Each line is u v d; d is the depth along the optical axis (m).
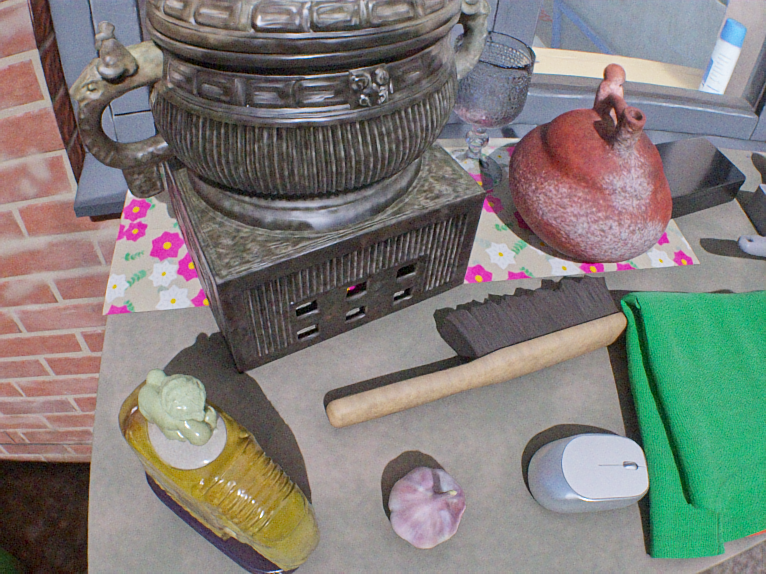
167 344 0.471
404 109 0.347
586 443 0.412
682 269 0.587
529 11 0.652
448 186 0.453
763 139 0.887
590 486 0.388
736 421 0.428
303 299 0.432
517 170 0.543
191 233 0.427
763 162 0.776
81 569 1.134
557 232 0.517
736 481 0.398
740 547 0.380
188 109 0.327
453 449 0.433
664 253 0.599
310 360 0.475
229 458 0.280
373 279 0.460
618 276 0.569
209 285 0.422
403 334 0.500
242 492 0.276
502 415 0.456
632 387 0.457
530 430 0.448
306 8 0.273
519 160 0.546
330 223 0.409
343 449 0.426
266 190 0.364
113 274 0.514
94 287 0.825
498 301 0.533
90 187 0.661
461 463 0.426
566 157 0.500
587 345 0.481
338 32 0.283
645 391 0.446
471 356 0.467
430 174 0.461
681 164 0.646
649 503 0.409
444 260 0.496
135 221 0.563
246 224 0.407
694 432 0.405
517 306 0.489
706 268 0.592
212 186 0.414
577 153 0.494
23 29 0.482
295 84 0.308
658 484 0.394
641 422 0.432
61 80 0.592
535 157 0.530
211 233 0.399
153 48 0.327
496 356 0.450
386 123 0.343
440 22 0.322
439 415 0.452
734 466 0.404
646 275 0.574
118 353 0.459
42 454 1.228
